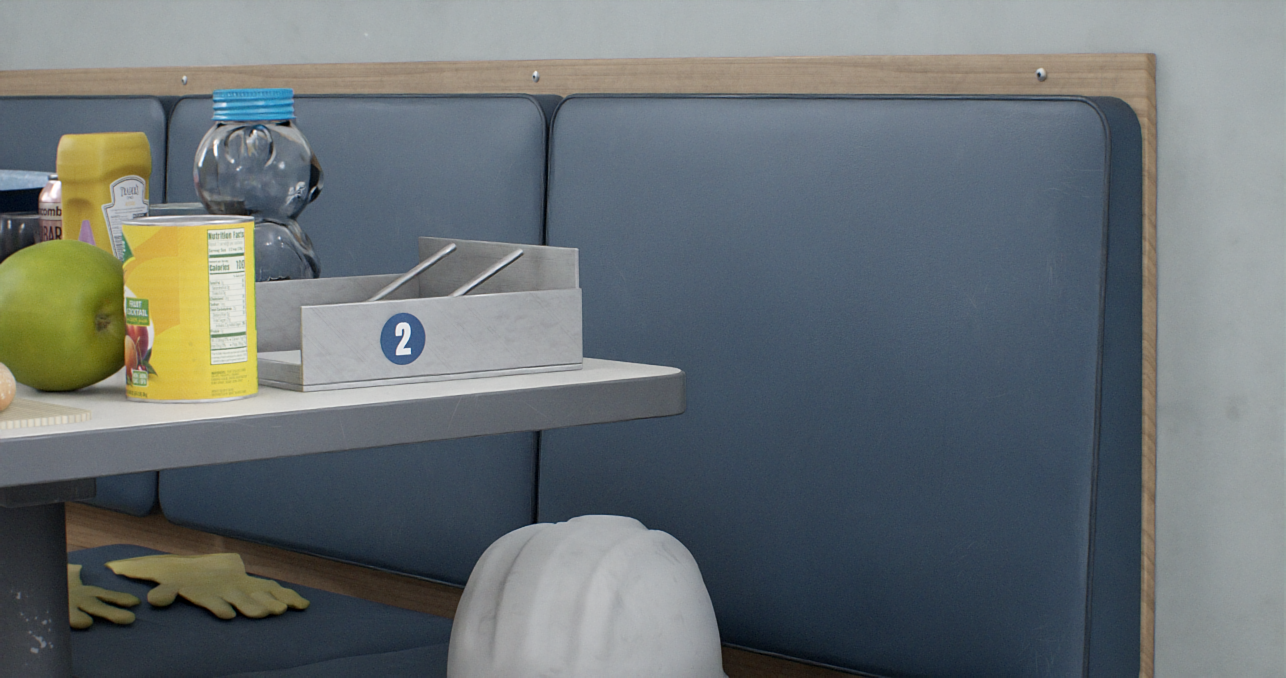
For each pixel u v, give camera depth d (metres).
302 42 2.927
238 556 2.887
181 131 3.020
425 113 2.688
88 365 1.732
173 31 3.118
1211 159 2.052
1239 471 2.052
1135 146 2.080
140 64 3.176
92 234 1.862
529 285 1.895
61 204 1.982
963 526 2.162
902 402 2.212
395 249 2.720
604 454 2.483
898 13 2.281
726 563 2.364
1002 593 2.131
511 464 2.587
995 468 2.138
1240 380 2.045
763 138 2.332
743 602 2.350
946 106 2.182
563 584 2.128
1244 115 2.026
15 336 1.726
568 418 1.780
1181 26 2.064
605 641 2.114
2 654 1.791
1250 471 2.044
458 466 2.642
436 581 2.686
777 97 2.326
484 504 2.612
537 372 1.837
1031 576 2.110
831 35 2.340
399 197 2.715
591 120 2.500
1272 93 2.006
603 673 2.114
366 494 2.755
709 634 2.189
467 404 1.733
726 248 2.366
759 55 2.407
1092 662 2.087
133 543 3.234
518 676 2.117
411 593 2.824
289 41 2.945
